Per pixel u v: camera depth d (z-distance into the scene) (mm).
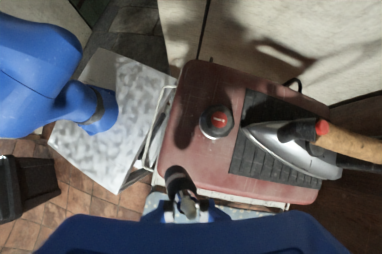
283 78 547
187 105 287
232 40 438
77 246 84
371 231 352
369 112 410
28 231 1188
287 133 190
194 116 286
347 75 381
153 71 610
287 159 247
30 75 220
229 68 297
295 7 254
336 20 256
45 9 871
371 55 308
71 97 357
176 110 287
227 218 129
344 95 478
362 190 382
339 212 425
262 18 312
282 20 295
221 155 281
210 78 292
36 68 220
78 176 1242
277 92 292
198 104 288
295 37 328
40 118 273
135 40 1341
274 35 353
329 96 524
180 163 279
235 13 325
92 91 441
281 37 350
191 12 360
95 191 1235
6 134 238
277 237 90
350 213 396
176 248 91
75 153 581
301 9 254
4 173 795
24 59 206
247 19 333
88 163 579
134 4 1382
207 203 155
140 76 608
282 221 104
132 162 585
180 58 631
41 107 260
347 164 200
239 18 338
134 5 1381
